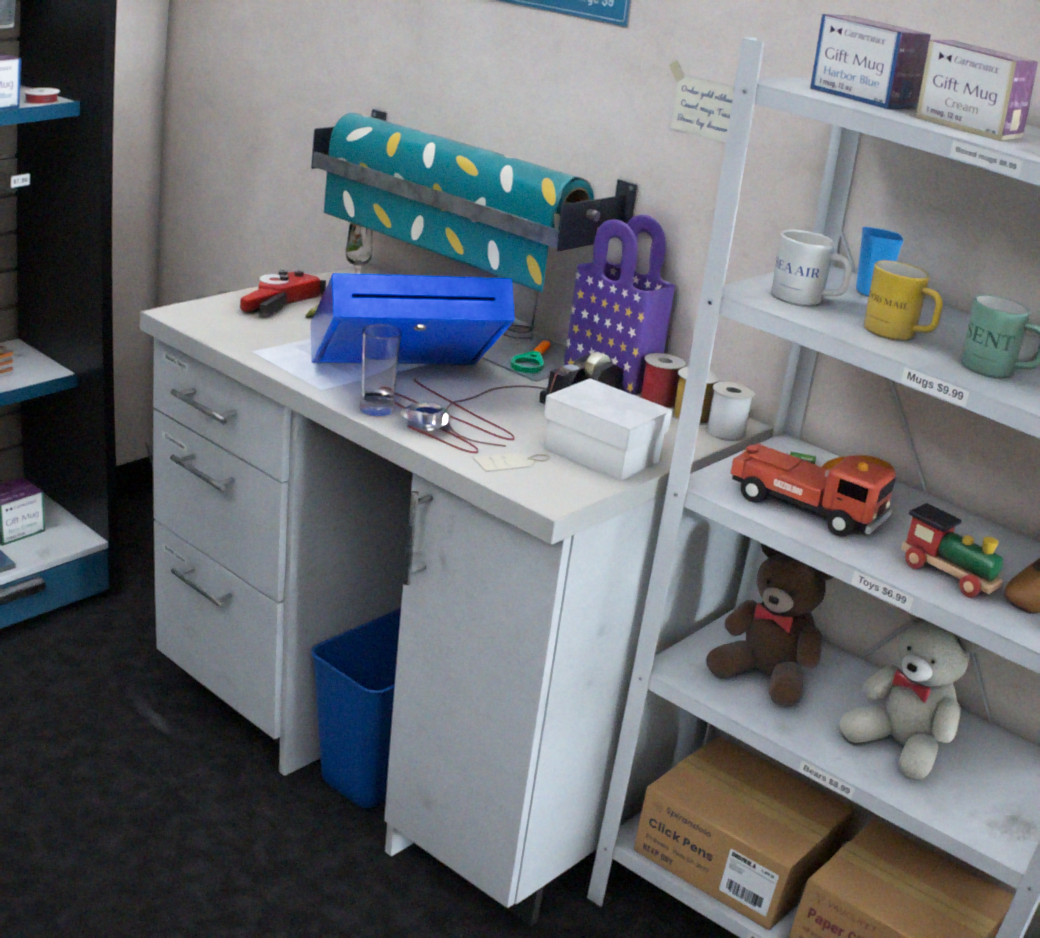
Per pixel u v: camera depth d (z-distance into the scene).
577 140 2.472
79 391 3.085
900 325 1.837
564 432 2.116
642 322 2.343
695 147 2.302
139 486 3.758
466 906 2.425
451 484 2.053
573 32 2.408
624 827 2.446
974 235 1.996
